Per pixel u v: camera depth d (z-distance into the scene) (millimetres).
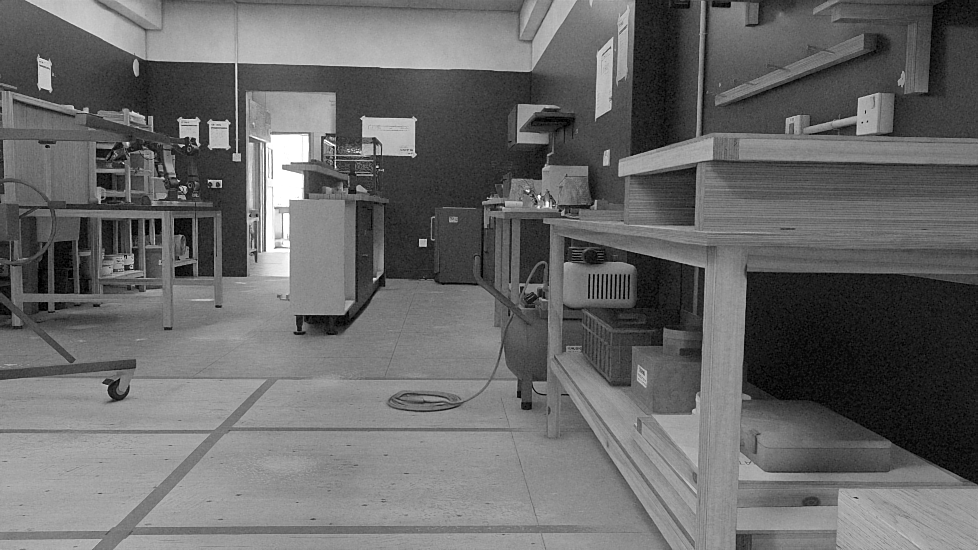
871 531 879
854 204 1156
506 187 6299
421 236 9224
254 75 8983
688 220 1629
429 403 3327
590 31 5434
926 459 1608
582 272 3229
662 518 1382
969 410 1478
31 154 5326
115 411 3114
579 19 5893
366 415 3118
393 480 2377
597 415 2024
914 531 828
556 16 7135
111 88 7994
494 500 2223
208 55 8939
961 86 1513
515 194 4949
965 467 1488
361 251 5840
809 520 1234
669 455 1503
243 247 9123
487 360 4306
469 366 4133
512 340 3239
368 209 6236
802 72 2122
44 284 5965
